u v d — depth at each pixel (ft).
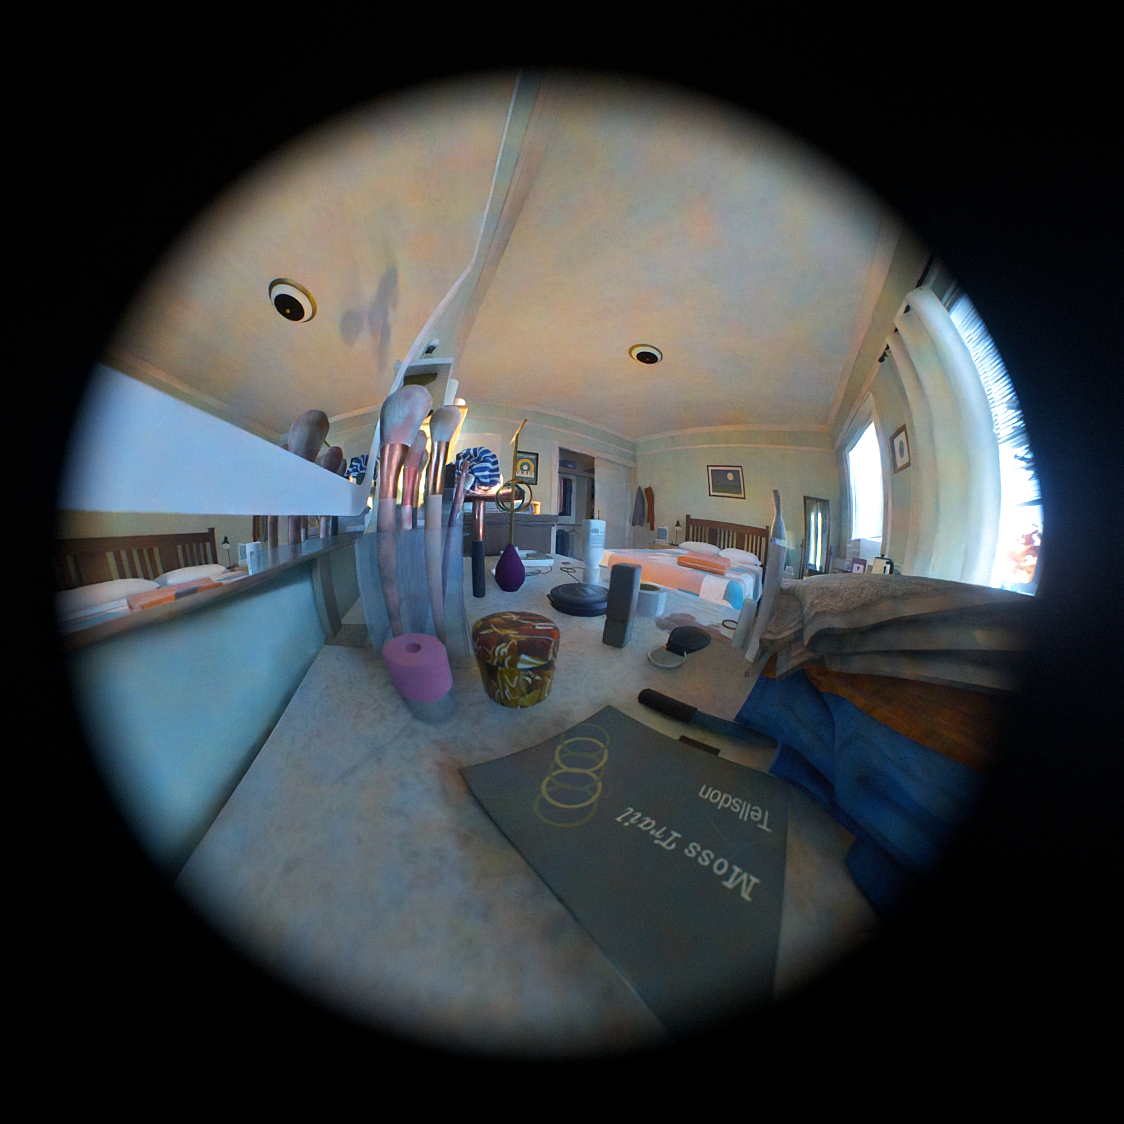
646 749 0.174
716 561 4.411
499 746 0.229
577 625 0.668
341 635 0.370
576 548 14.597
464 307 1.293
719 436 7.162
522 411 9.345
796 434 2.623
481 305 1.972
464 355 4.364
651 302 1.424
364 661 0.333
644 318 2.132
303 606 0.284
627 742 0.194
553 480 10.787
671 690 0.338
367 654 0.363
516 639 0.298
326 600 0.335
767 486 5.323
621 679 0.401
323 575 0.330
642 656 0.481
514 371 6.021
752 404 3.478
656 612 0.713
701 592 3.814
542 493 10.720
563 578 1.239
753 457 5.625
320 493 0.212
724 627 0.565
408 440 0.338
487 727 0.266
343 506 0.343
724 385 3.544
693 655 0.447
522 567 0.962
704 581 3.801
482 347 4.103
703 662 0.406
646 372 5.024
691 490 9.833
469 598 0.853
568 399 8.538
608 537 13.219
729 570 4.719
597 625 0.667
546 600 0.883
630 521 14.001
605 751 0.185
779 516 0.272
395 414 0.277
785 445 3.472
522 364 5.536
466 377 5.957
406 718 0.232
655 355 3.621
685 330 1.955
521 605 0.818
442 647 0.278
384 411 0.266
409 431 0.325
